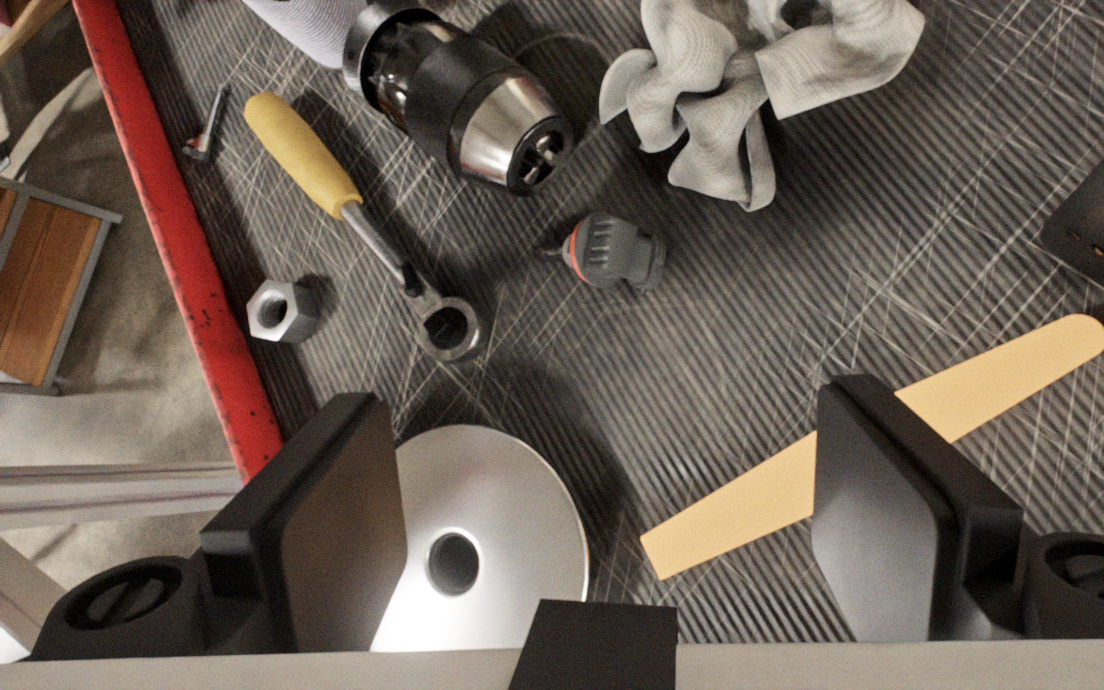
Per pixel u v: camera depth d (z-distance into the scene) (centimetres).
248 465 32.3
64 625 5.9
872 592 8.4
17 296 170.1
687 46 25.9
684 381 28.8
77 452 162.2
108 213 168.1
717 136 26.2
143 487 64.9
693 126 26.6
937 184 26.8
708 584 27.1
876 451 8.1
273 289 35.4
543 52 34.2
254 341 37.3
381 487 10.0
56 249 168.1
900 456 7.8
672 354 29.2
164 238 36.8
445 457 29.4
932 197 26.8
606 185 31.7
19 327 167.7
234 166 40.2
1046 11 26.5
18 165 190.2
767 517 25.6
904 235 26.9
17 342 167.0
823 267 27.7
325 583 8.0
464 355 31.4
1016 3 27.0
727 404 28.1
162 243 36.5
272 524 7.1
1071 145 25.4
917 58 27.9
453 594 28.0
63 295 164.1
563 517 27.2
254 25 41.7
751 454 27.4
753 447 27.4
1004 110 26.4
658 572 26.6
